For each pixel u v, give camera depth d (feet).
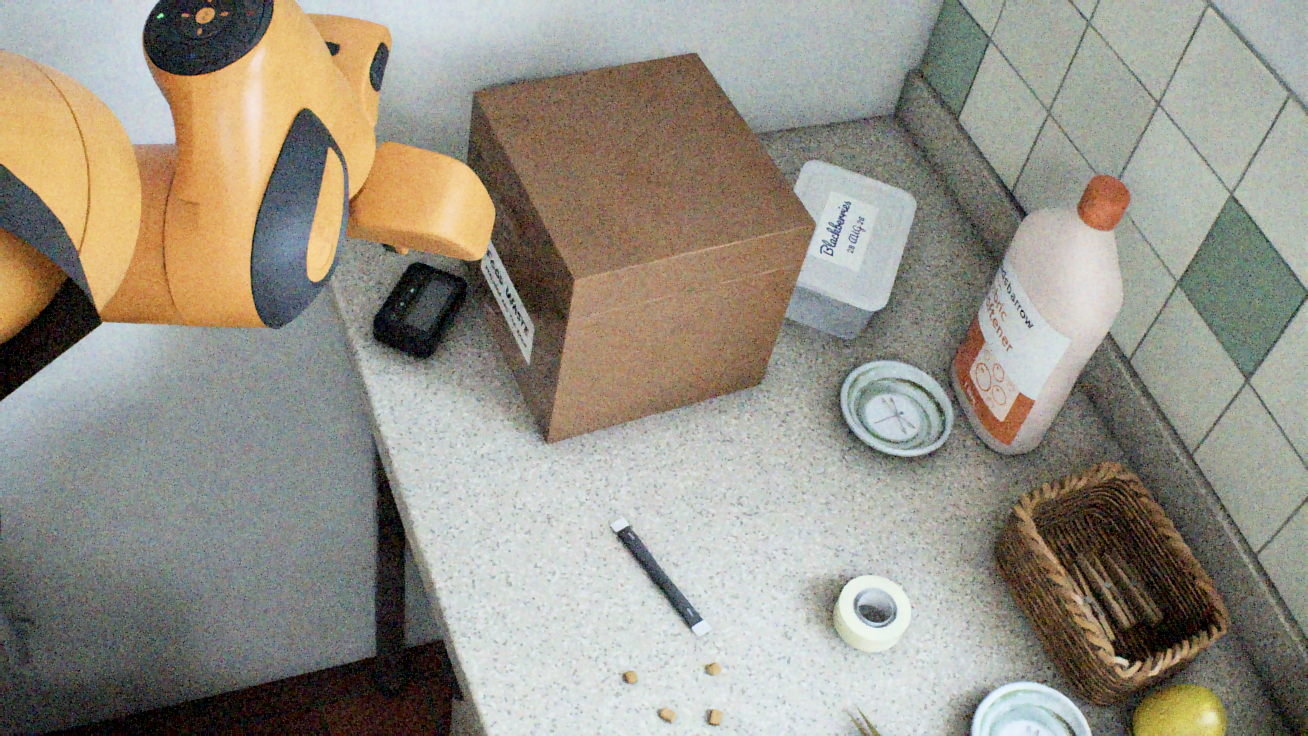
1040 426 3.617
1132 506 3.475
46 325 1.432
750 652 3.241
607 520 3.412
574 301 3.102
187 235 2.150
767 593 3.349
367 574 5.649
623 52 3.904
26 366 1.426
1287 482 3.220
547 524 3.379
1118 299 3.270
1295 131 2.969
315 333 4.354
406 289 3.670
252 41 2.110
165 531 4.878
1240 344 3.297
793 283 3.428
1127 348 3.728
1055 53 3.744
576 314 3.143
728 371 3.624
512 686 3.096
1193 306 3.441
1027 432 3.625
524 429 3.545
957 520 3.567
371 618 5.959
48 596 4.915
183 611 5.349
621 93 3.458
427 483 3.399
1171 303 3.517
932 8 4.226
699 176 3.310
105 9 3.114
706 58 4.047
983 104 4.123
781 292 3.437
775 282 3.390
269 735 5.925
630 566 3.340
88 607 5.073
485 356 3.672
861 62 4.310
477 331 3.720
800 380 3.782
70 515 4.588
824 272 3.773
